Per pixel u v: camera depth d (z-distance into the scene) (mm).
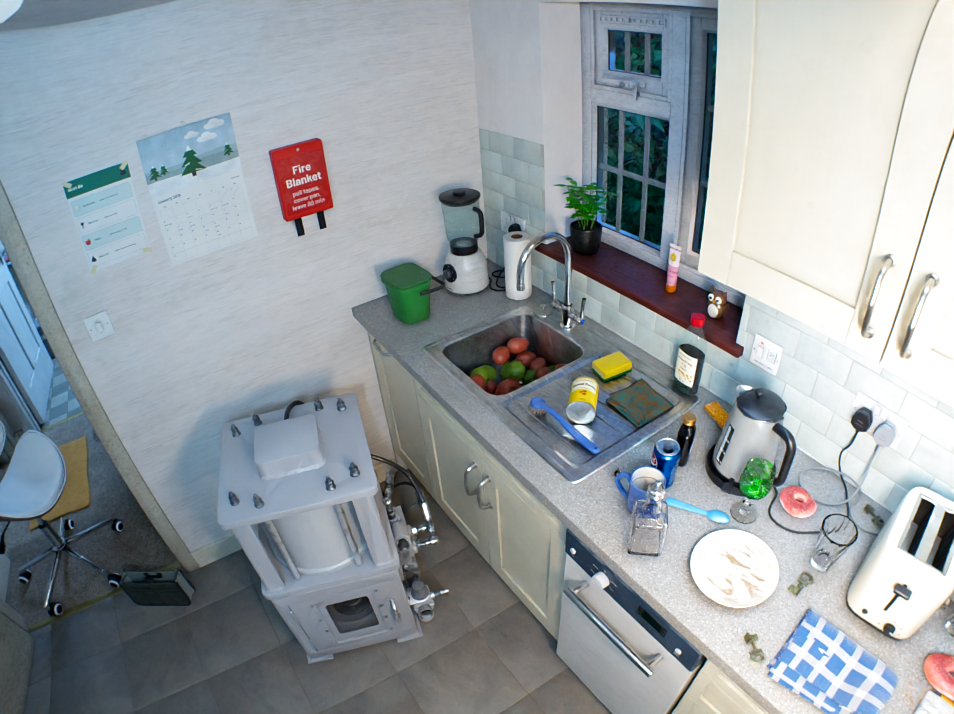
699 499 1221
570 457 1377
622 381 1606
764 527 1129
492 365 1964
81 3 885
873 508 1107
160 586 1914
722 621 960
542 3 1481
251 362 1931
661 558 1104
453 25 1747
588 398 1441
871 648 840
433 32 1723
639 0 1186
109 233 1439
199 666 1781
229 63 1416
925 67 531
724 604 970
